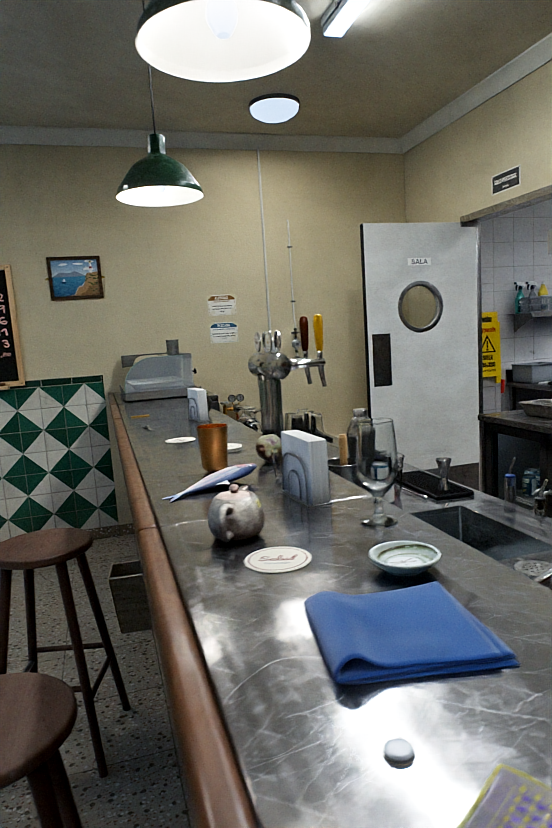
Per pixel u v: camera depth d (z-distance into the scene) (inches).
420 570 30.65
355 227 181.52
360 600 27.92
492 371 198.46
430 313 177.89
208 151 166.45
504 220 196.06
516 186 137.02
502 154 140.63
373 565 33.06
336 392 186.12
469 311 158.91
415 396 157.25
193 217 167.39
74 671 101.37
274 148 171.02
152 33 41.52
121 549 160.26
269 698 21.58
